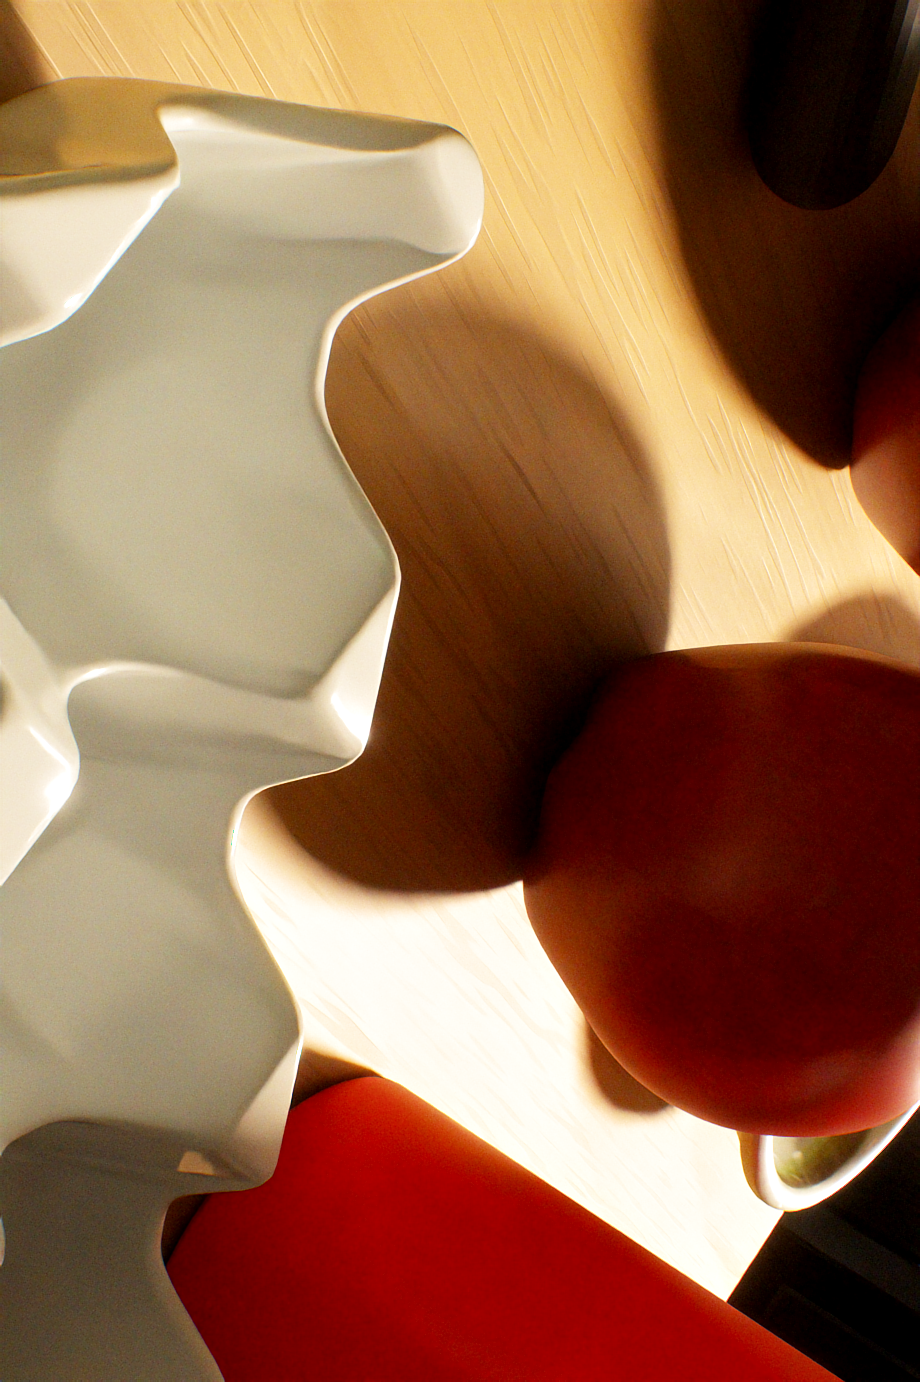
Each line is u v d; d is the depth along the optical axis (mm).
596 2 268
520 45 260
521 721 326
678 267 306
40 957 242
